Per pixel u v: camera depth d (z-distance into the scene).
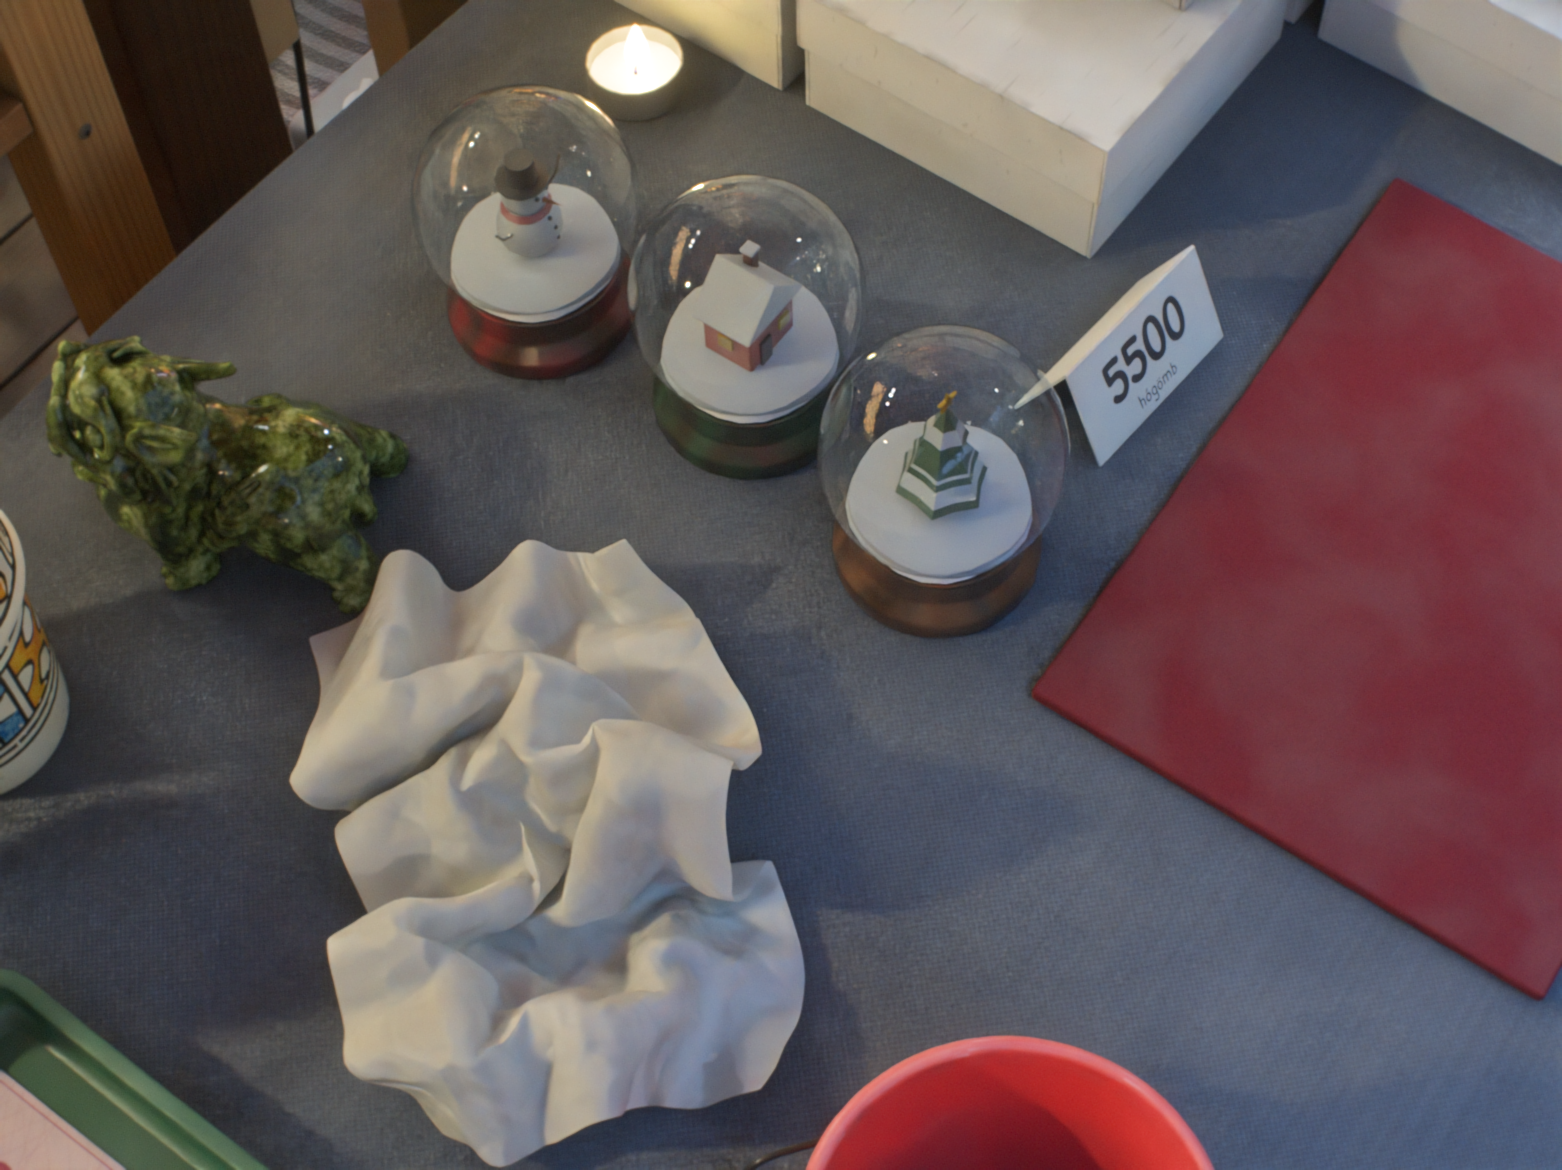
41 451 0.751
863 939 0.651
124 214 0.995
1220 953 0.646
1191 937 0.649
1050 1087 0.544
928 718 0.690
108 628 0.713
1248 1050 0.630
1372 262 0.777
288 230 0.802
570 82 0.838
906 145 0.807
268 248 0.798
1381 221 0.787
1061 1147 0.569
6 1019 0.634
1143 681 0.688
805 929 0.653
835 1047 0.633
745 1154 0.617
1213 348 0.764
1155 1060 0.629
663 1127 0.621
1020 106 0.745
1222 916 0.652
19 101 0.902
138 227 1.009
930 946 0.649
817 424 0.733
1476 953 0.637
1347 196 0.801
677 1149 0.618
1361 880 0.651
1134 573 0.709
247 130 1.395
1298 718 0.680
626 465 0.743
